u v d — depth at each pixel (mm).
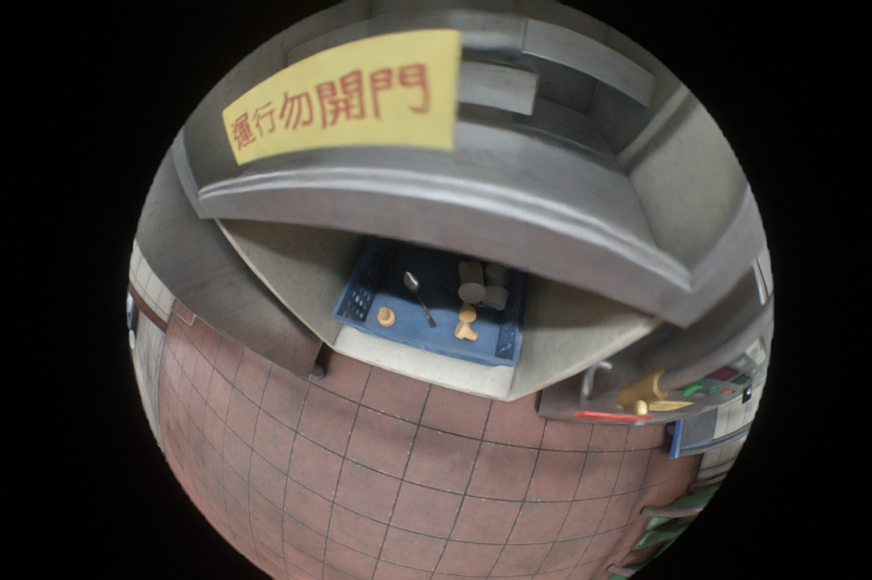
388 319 512
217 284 199
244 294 258
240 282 245
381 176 80
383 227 101
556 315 325
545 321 370
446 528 422
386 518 426
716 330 98
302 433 507
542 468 500
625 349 250
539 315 414
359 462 493
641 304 94
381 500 450
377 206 90
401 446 522
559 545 371
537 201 75
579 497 449
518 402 580
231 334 239
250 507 335
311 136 60
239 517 280
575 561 318
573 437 535
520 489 476
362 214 96
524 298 443
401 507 446
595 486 460
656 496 387
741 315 64
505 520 433
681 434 390
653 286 80
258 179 86
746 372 79
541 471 497
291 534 331
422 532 413
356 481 468
